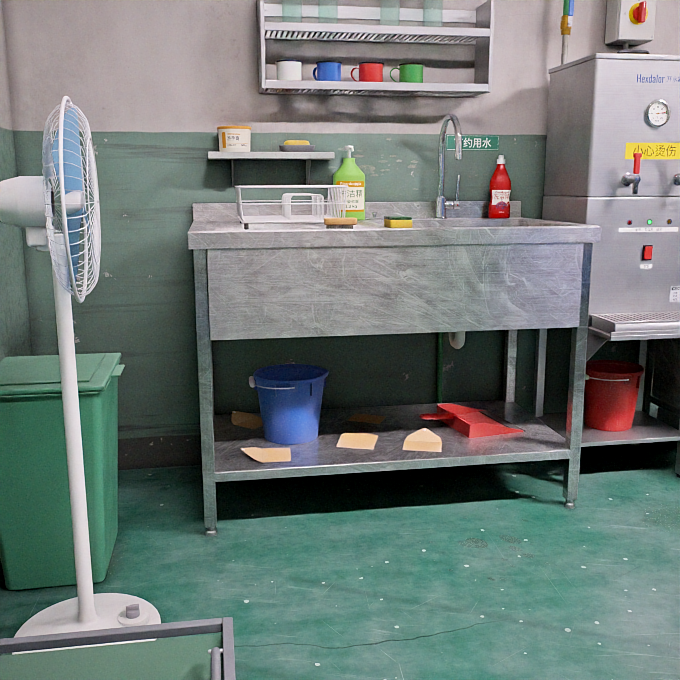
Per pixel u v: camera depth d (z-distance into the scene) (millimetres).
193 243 2051
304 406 2413
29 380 1876
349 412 2787
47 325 2632
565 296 2268
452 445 2432
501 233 2190
